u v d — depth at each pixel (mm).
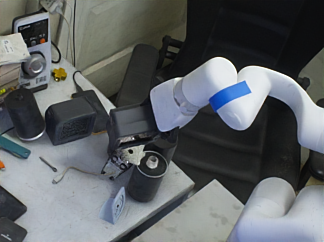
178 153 2597
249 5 2598
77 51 2796
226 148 2666
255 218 1795
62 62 2406
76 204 2100
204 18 2615
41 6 2280
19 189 2096
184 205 2178
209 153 2631
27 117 2122
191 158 2601
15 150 2146
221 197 2218
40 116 2160
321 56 3048
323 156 2462
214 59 1709
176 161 2577
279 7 2580
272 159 2628
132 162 2047
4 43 2100
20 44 2112
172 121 1837
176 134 1874
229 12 2623
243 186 2563
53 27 2477
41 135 2220
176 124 1842
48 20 2203
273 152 2647
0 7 2227
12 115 2123
